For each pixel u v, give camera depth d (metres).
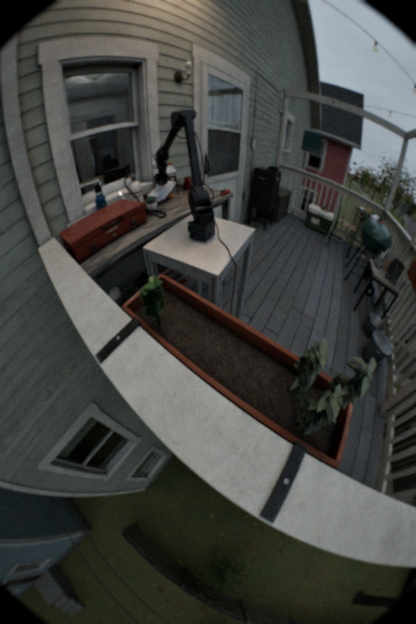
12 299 0.692
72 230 0.738
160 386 0.308
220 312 0.460
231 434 0.260
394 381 1.031
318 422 0.228
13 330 0.740
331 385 0.292
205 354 0.424
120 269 1.410
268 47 1.159
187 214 1.059
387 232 1.476
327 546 0.127
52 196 0.704
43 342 0.985
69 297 0.448
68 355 1.223
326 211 2.826
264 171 2.318
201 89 1.058
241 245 0.773
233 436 0.258
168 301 0.528
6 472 0.684
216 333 0.461
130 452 2.696
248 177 2.494
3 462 0.665
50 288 0.927
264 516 0.176
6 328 0.690
